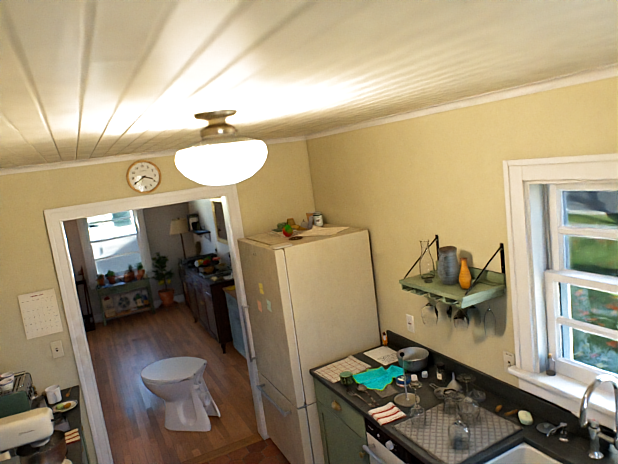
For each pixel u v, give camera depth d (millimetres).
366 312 3299
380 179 3077
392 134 2880
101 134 1793
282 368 3231
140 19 553
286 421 3365
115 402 4969
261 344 3562
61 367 3238
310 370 3049
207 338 6519
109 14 524
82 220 7736
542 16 802
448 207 2561
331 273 3150
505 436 2114
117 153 3076
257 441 3938
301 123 2553
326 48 834
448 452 2060
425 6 654
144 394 5068
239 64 871
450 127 2440
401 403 2503
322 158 3723
